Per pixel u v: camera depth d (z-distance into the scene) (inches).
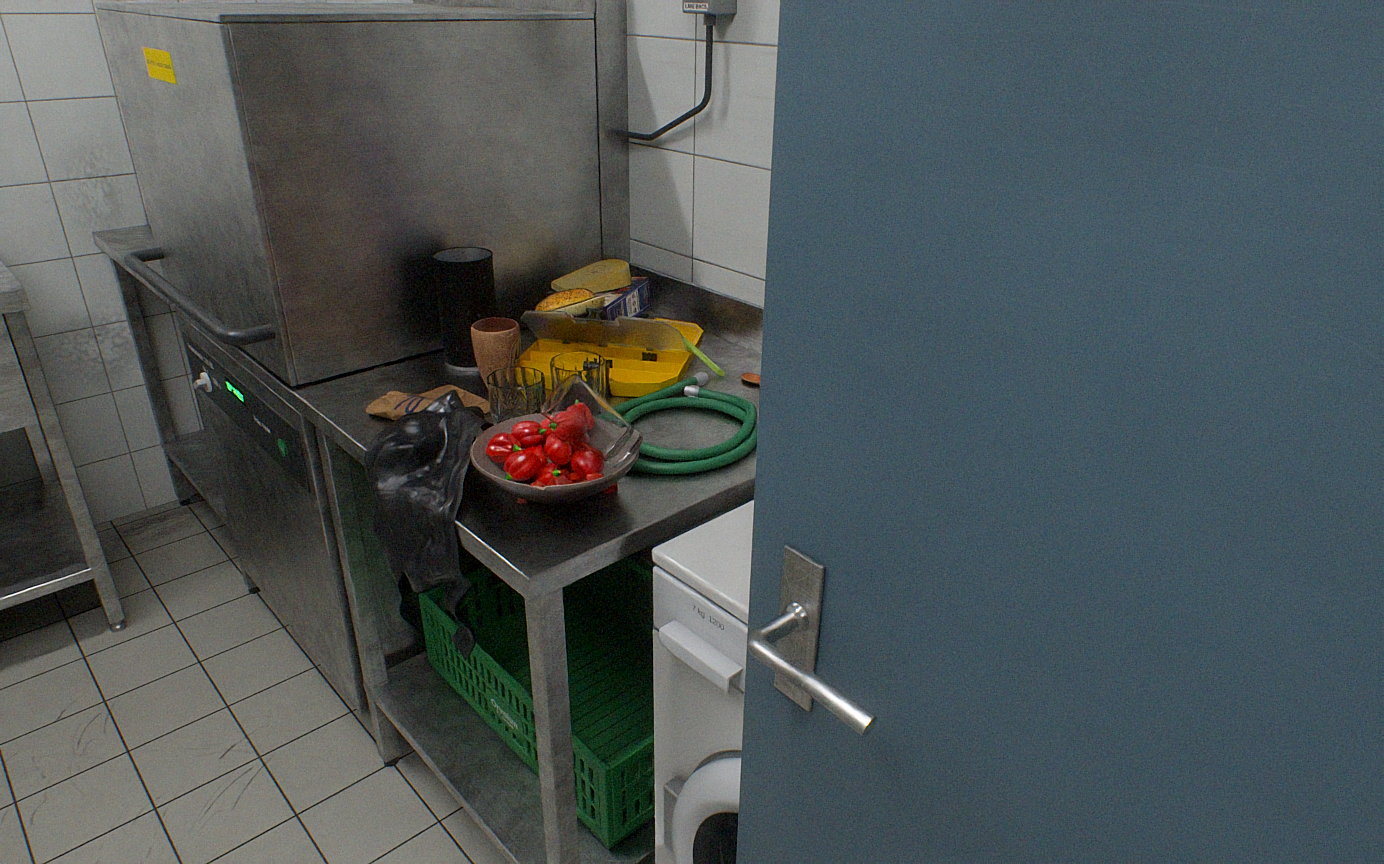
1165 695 20.15
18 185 90.12
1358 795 17.62
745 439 53.13
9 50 86.18
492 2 74.90
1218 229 16.66
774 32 58.12
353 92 56.11
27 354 75.65
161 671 83.67
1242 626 18.40
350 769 73.71
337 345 60.95
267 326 58.70
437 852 66.84
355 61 55.58
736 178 64.33
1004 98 19.07
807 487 27.23
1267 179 15.85
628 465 45.30
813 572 27.83
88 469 103.19
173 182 66.47
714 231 67.58
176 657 85.44
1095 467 19.87
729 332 69.02
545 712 46.34
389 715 67.97
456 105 60.98
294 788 71.86
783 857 34.19
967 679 24.51
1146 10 16.55
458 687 68.83
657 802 51.94
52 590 83.14
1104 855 22.69
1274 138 15.59
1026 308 20.05
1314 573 17.08
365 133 57.47
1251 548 17.83
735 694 42.80
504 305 69.00
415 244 62.35
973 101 19.63
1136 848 21.90
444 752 64.35
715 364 63.21
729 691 43.10
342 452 61.37
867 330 23.71
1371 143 14.60
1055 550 21.25
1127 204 17.77
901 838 28.55
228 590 94.97
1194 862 20.79
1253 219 16.18
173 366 105.71
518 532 44.66
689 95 65.35
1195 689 19.57
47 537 89.35
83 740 75.91
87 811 69.46
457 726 66.63
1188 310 17.46
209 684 82.26
